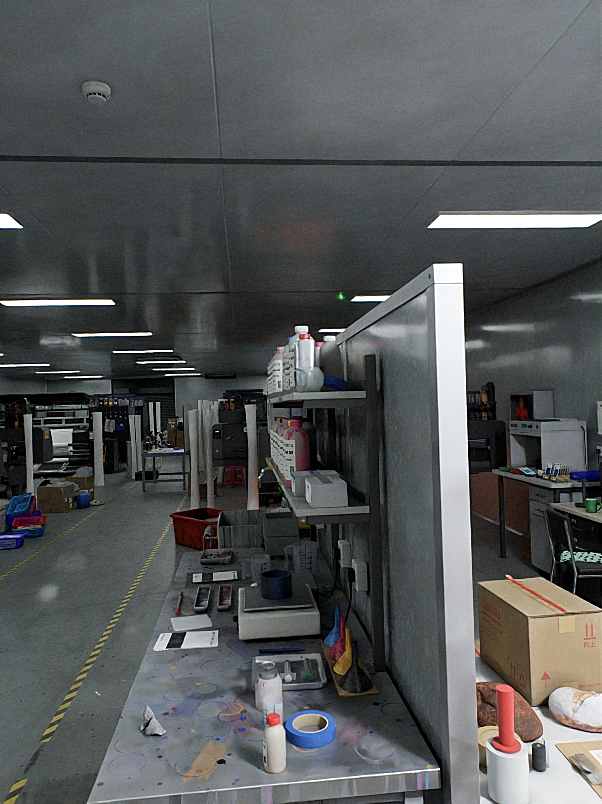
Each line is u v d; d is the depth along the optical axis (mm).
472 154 3043
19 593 5493
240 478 12717
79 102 2417
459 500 1212
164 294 6462
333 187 3437
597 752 1469
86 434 16252
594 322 5604
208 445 9165
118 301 6793
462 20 1975
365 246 4747
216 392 22573
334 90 2382
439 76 2306
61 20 1914
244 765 1259
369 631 1982
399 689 1614
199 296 6637
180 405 22438
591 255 5309
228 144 2836
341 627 1763
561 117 2679
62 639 4344
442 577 1213
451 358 1212
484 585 1983
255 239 4450
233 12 1898
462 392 1214
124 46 2057
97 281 5720
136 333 9507
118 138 2742
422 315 1309
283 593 2017
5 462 10224
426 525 1328
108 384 22179
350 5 1882
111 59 2130
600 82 2395
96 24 1938
